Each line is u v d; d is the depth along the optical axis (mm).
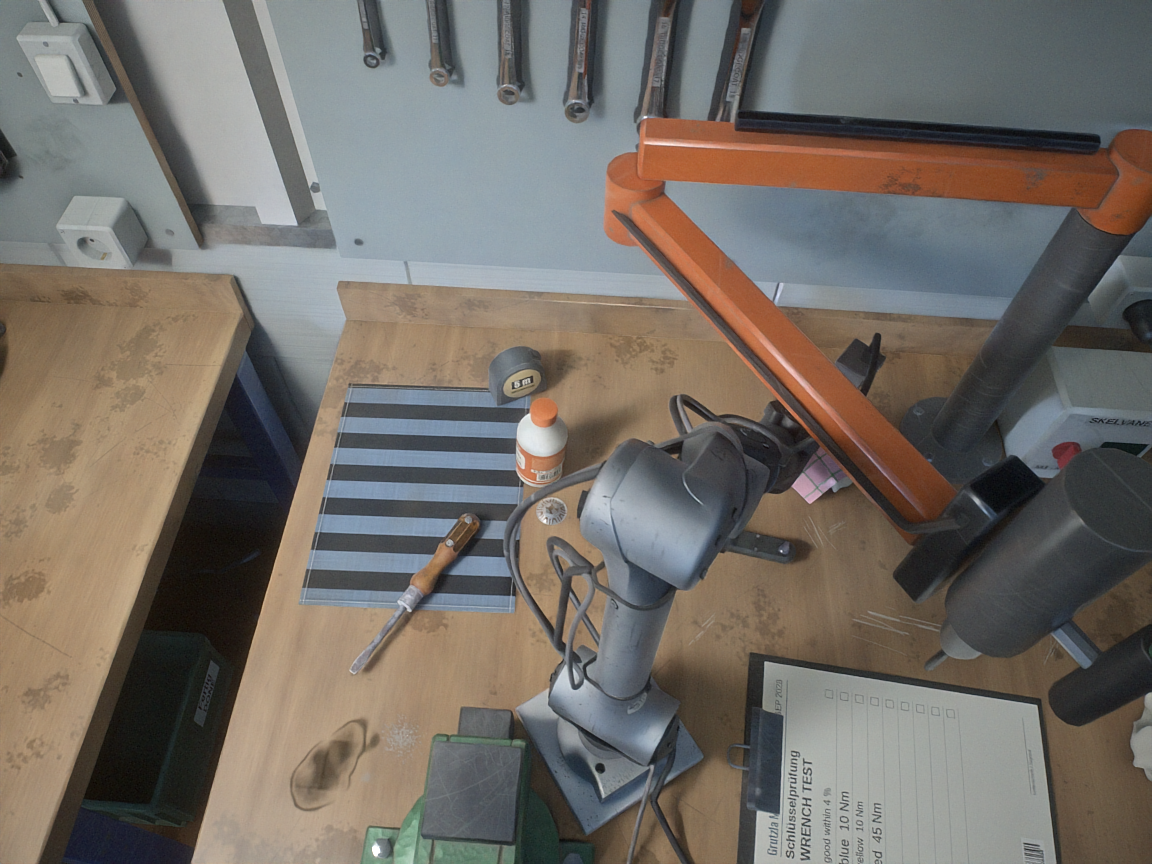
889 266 1025
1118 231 726
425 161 939
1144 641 457
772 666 898
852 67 808
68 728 851
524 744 745
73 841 845
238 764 835
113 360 1127
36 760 832
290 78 859
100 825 894
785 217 972
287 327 1234
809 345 653
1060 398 935
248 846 793
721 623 929
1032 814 814
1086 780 837
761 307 675
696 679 893
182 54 904
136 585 943
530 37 805
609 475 455
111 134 932
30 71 867
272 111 941
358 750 846
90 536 977
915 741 854
